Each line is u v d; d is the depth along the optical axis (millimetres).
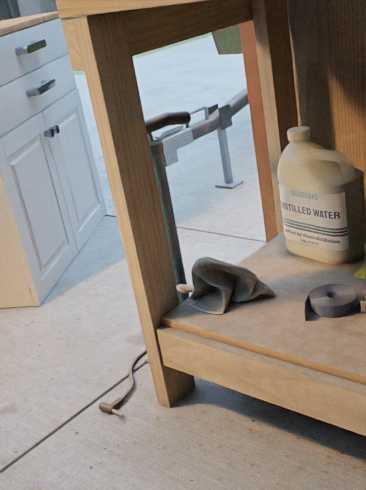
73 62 1198
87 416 1474
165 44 1325
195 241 2279
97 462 1330
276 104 1579
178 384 1459
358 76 1549
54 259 2158
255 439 1316
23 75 2048
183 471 1267
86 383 1594
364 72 1535
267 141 1638
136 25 1260
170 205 1521
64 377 1633
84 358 1699
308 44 1597
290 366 1177
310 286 1394
